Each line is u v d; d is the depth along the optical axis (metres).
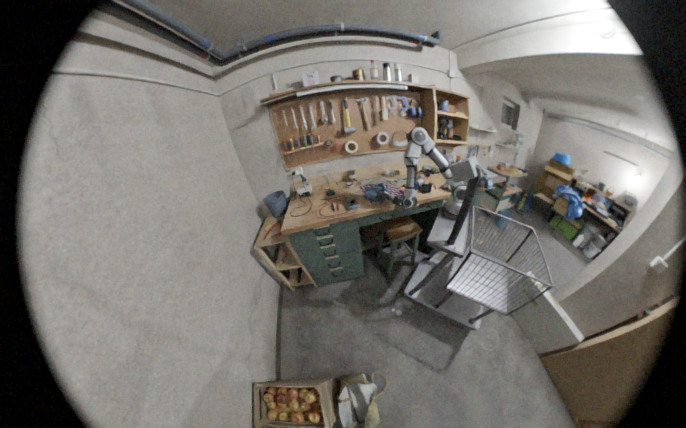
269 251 1.384
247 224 1.079
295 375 0.718
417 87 0.813
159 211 0.297
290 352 0.883
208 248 0.588
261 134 0.957
